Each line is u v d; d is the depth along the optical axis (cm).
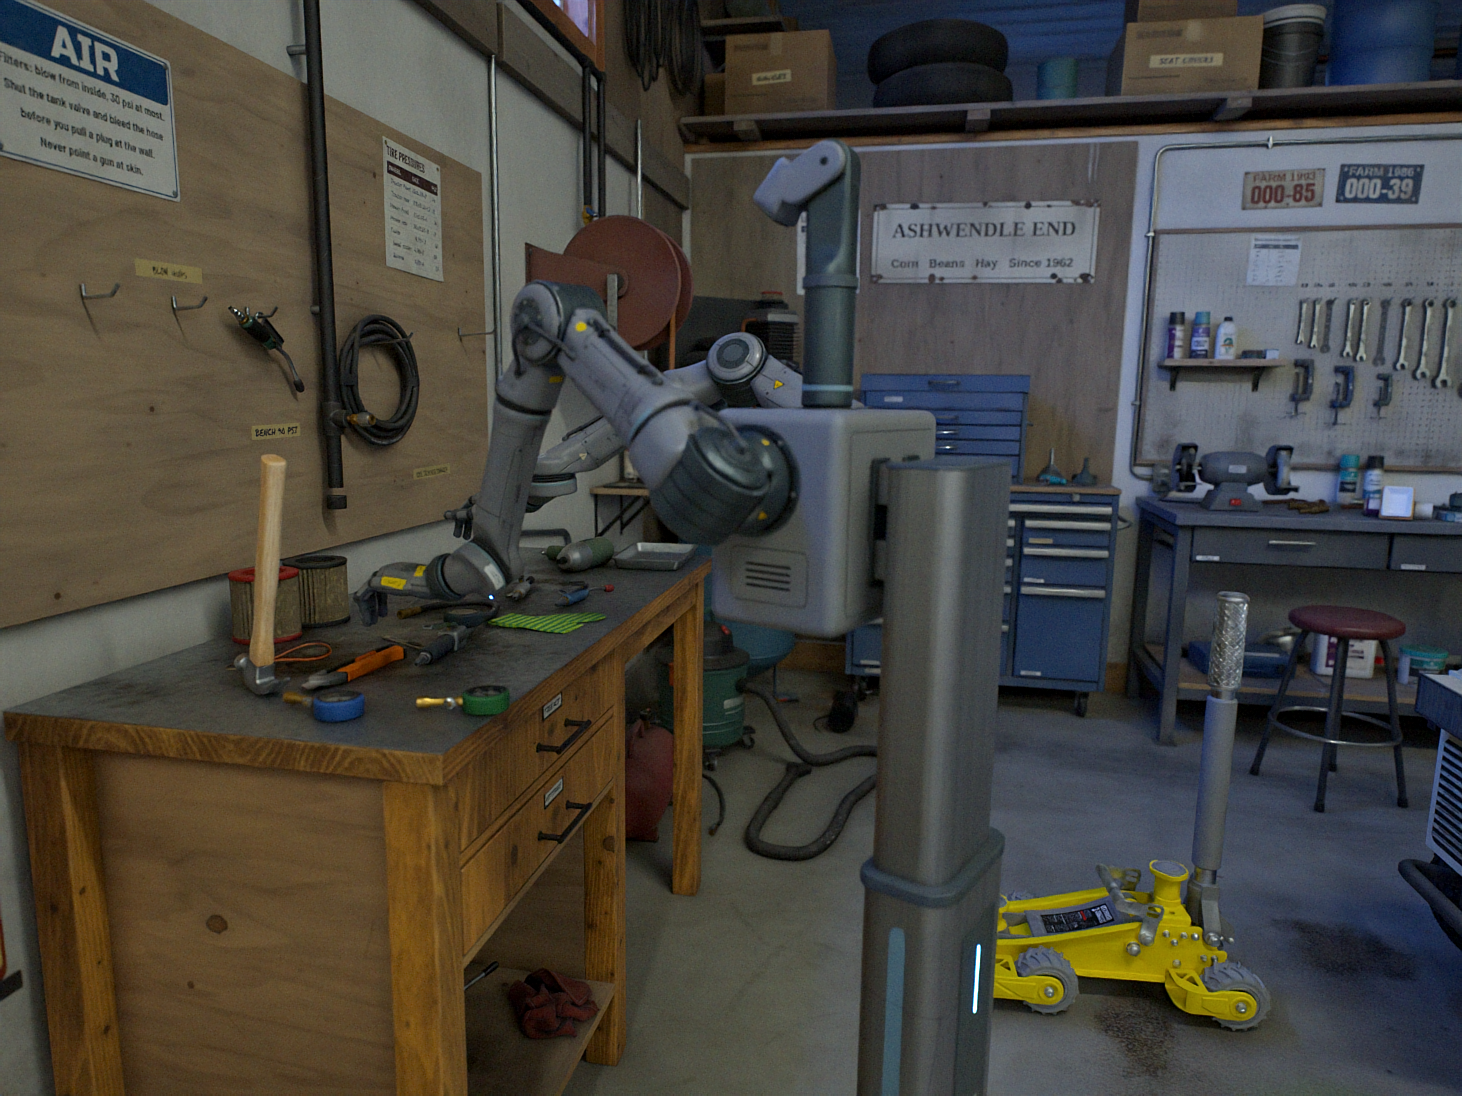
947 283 418.8
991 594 105.8
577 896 181.8
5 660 121.7
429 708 121.6
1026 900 223.8
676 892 250.5
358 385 191.3
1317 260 386.5
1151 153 395.3
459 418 233.5
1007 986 201.4
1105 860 272.5
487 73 243.7
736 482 92.6
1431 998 210.9
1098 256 404.6
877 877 104.5
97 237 130.0
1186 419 405.7
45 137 121.6
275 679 127.3
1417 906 249.7
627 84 350.1
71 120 125.1
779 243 431.0
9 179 117.3
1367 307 383.5
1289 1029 199.8
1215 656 200.3
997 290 415.0
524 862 136.1
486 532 120.1
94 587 132.1
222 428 154.8
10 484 119.2
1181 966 205.7
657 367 406.4
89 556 131.1
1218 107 380.0
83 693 125.8
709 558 238.2
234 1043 126.1
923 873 102.8
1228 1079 184.8
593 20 312.4
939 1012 103.5
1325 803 313.6
